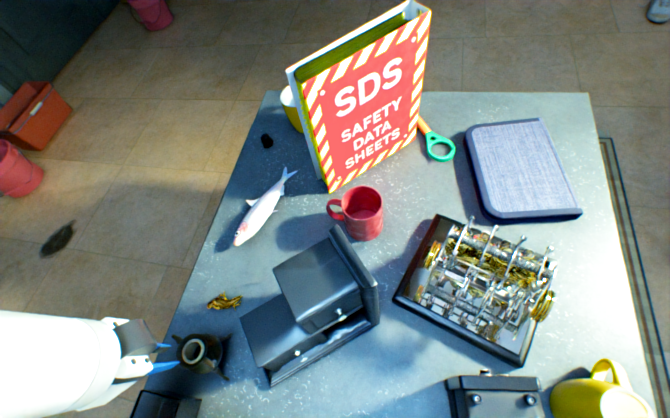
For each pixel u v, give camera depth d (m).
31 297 1.730
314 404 0.566
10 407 0.199
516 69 1.898
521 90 1.817
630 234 1.345
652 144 1.524
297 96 0.579
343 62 0.514
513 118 0.781
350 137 0.659
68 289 1.713
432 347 0.576
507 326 0.463
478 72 1.940
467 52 2.038
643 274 1.267
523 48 1.969
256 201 0.779
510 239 0.643
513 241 0.640
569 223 0.638
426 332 0.589
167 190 1.926
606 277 0.580
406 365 0.569
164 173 1.998
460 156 0.756
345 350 0.599
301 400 0.572
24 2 2.496
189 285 0.720
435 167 0.754
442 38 2.144
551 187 0.650
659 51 1.778
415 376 0.559
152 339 0.333
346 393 0.565
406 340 0.589
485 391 0.423
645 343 1.160
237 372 0.614
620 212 1.395
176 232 1.767
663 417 1.057
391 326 0.605
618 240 0.607
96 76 2.671
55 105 2.358
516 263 0.441
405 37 0.546
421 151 0.783
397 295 0.602
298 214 0.758
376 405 0.549
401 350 0.582
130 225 1.847
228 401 0.592
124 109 2.386
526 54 1.941
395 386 0.557
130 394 1.397
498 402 0.415
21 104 2.332
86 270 1.751
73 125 2.402
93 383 0.264
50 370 0.221
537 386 0.412
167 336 0.672
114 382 0.297
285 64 2.305
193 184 1.912
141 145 2.161
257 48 2.459
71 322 0.263
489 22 2.137
